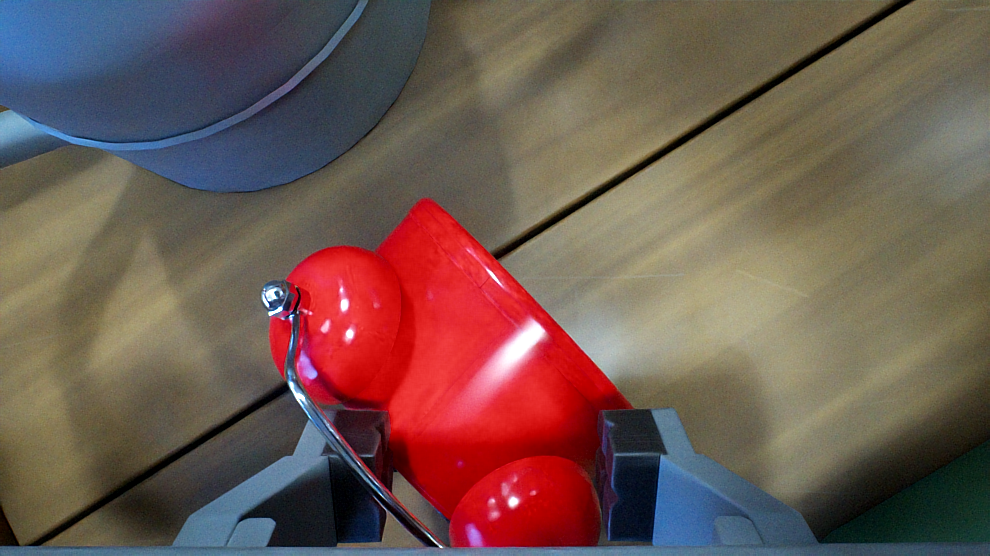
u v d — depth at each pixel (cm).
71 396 22.8
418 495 22.3
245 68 14.8
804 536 9.6
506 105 22.9
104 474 22.6
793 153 22.6
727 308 22.3
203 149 17.7
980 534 17.4
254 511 10.3
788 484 21.9
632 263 22.5
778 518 9.9
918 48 22.7
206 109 15.5
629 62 22.9
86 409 22.7
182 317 22.8
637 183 22.7
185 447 22.7
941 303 22.1
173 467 22.6
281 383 22.6
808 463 22.0
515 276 22.6
